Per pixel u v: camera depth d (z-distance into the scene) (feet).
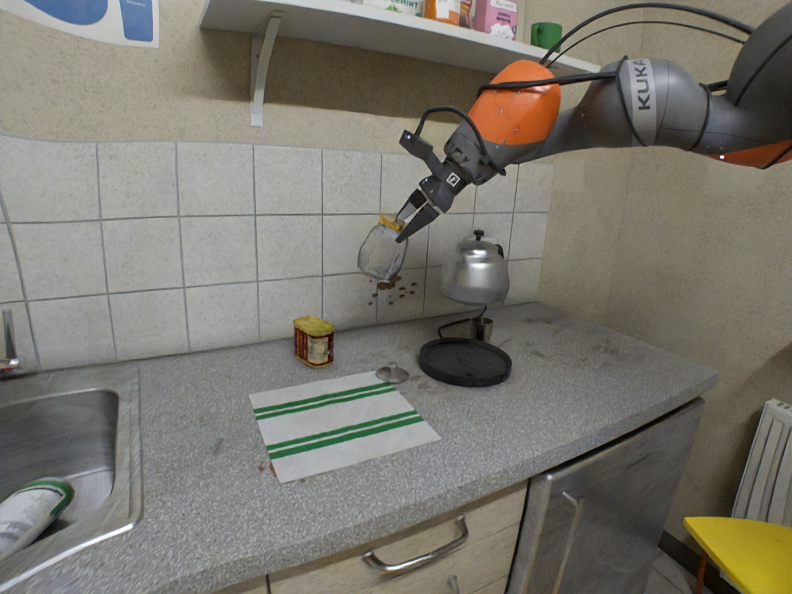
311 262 3.409
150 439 2.115
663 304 4.890
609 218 5.150
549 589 2.747
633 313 5.230
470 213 4.090
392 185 3.599
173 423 2.278
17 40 2.276
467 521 2.281
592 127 2.220
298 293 3.419
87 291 2.673
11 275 2.440
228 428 2.286
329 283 3.530
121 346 2.861
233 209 3.032
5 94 2.289
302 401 2.583
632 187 5.102
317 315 3.546
